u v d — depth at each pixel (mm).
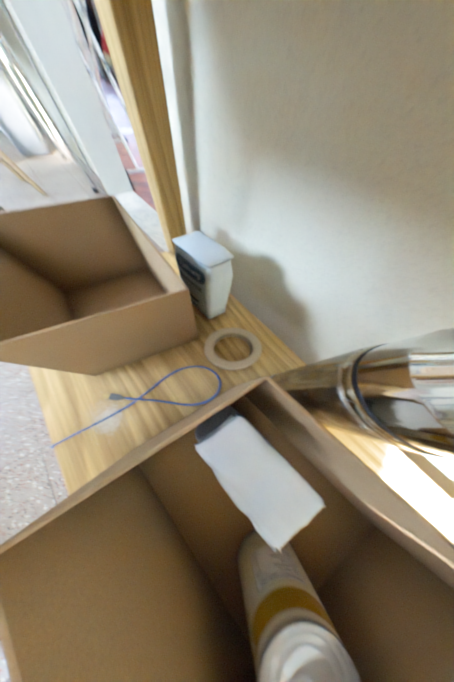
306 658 136
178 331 302
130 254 415
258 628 150
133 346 285
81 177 1190
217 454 135
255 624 154
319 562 229
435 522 254
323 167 185
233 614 207
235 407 316
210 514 248
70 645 101
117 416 308
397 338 229
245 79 192
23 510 401
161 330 272
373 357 116
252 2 155
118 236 366
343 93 146
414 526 130
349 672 134
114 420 305
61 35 626
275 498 122
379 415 104
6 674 303
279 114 187
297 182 213
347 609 189
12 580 101
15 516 396
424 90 118
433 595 168
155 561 179
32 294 306
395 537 200
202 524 243
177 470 271
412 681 138
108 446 287
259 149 225
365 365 117
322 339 343
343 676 133
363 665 155
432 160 132
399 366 94
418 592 174
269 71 173
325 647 139
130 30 198
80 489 153
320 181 194
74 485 262
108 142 896
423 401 81
